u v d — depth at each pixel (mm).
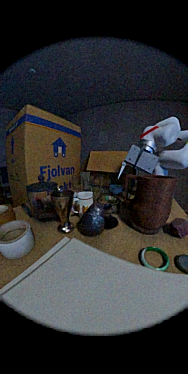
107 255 161
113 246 212
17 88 1007
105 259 152
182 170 1606
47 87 1228
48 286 92
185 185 1631
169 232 247
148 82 1053
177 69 581
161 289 85
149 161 321
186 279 87
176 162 298
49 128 587
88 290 95
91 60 741
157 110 1533
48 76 955
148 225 232
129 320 52
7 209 244
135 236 245
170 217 331
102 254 163
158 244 207
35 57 514
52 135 626
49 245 199
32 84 1042
